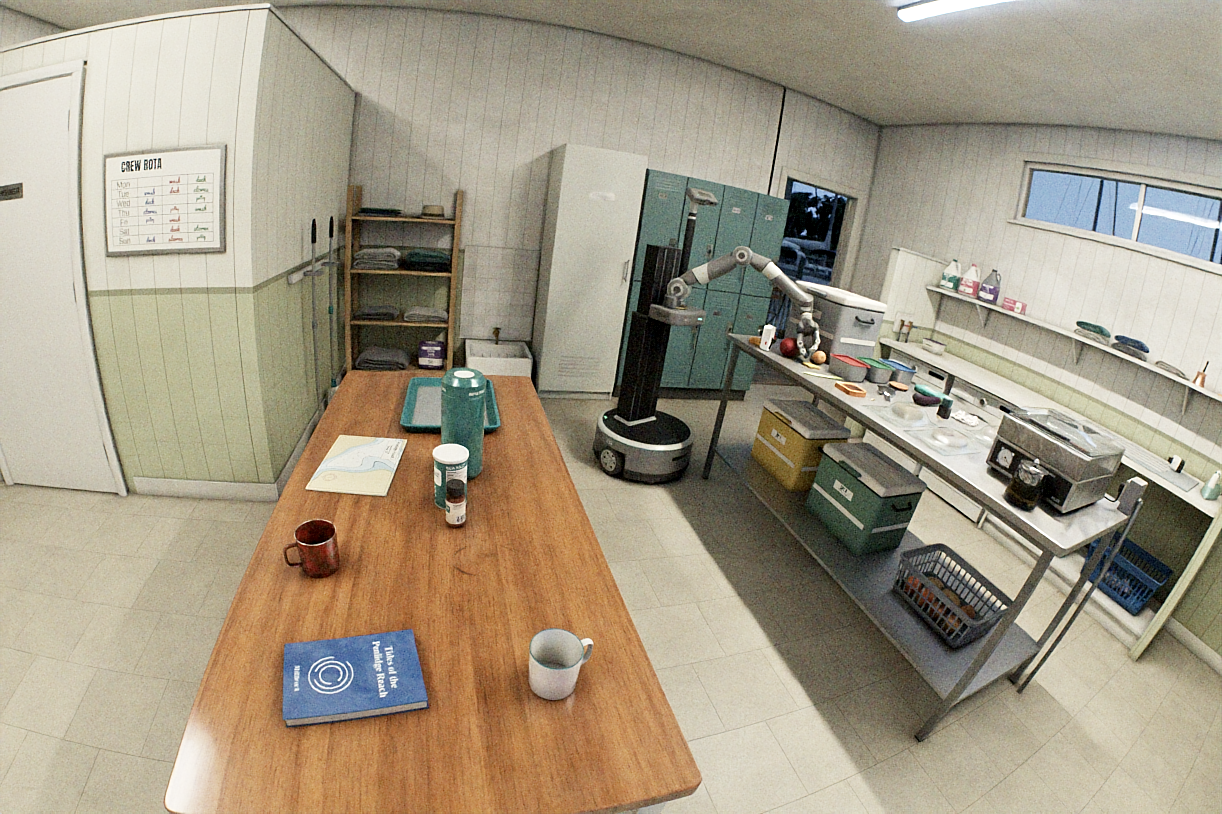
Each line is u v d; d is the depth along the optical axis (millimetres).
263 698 587
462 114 3300
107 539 1582
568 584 965
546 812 526
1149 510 1916
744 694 1536
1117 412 2187
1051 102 2109
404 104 3158
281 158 1883
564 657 761
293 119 1933
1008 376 3048
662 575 2116
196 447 1940
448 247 3677
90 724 876
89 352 1584
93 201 1394
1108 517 1115
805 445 2402
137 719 971
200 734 495
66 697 906
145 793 786
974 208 3243
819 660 1695
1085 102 1867
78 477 1764
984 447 1569
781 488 2531
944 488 3042
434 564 957
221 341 1808
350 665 668
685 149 3816
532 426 1634
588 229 3412
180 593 1478
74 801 655
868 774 1212
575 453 3093
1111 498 1256
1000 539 2562
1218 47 772
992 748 1232
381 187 3361
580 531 1138
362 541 979
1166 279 1800
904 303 3562
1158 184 1762
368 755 554
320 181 2567
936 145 3521
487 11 2960
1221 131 1202
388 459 1297
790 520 2243
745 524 2569
